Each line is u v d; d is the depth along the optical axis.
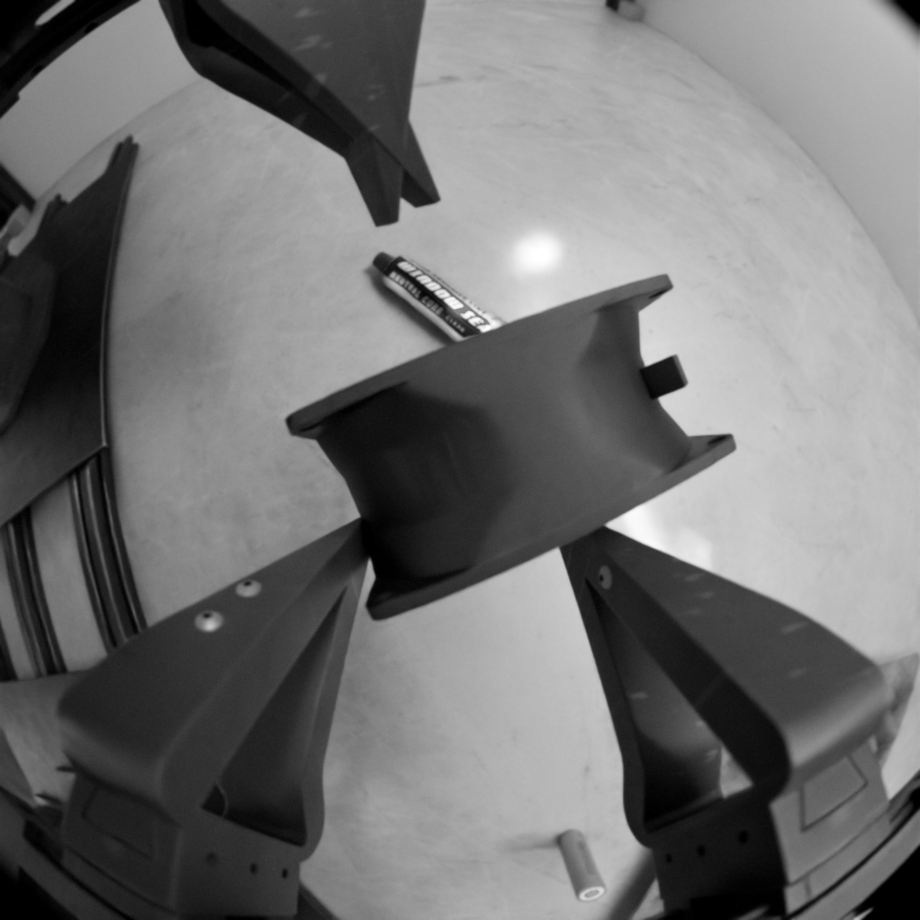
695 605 0.050
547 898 0.172
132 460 0.236
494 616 0.220
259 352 0.251
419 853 0.185
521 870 0.181
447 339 0.251
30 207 0.310
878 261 0.287
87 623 0.211
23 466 0.198
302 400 0.244
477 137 0.291
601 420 0.070
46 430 0.204
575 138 0.294
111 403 0.245
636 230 0.271
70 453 0.200
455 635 0.218
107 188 0.256
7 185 0.229
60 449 0.201
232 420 0.242
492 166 0.283
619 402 0.072
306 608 0.061
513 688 0.212
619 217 0.274
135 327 0.258
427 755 0.203
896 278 0.282
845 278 0.275
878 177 0.226
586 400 0.069
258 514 0.231
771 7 0.166
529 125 0.296
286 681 0.065
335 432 0.077
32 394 0.210
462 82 0.314
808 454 0.238
